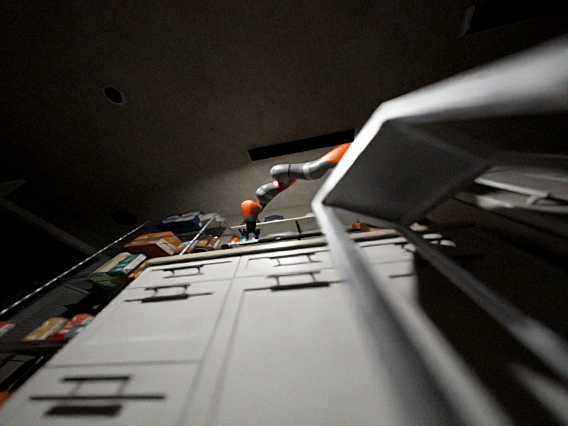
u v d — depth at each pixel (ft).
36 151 5.849
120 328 1.672
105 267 3.825
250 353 1.263
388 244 2.062
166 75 4.479
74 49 4.127
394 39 4.054
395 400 0.456
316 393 1.006
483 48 4.174
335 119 5.238
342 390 0.998
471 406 0.849
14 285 8.169
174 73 4.452
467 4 3.695
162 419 1.012
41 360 3.012
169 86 4.640
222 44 4.089
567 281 1.294
